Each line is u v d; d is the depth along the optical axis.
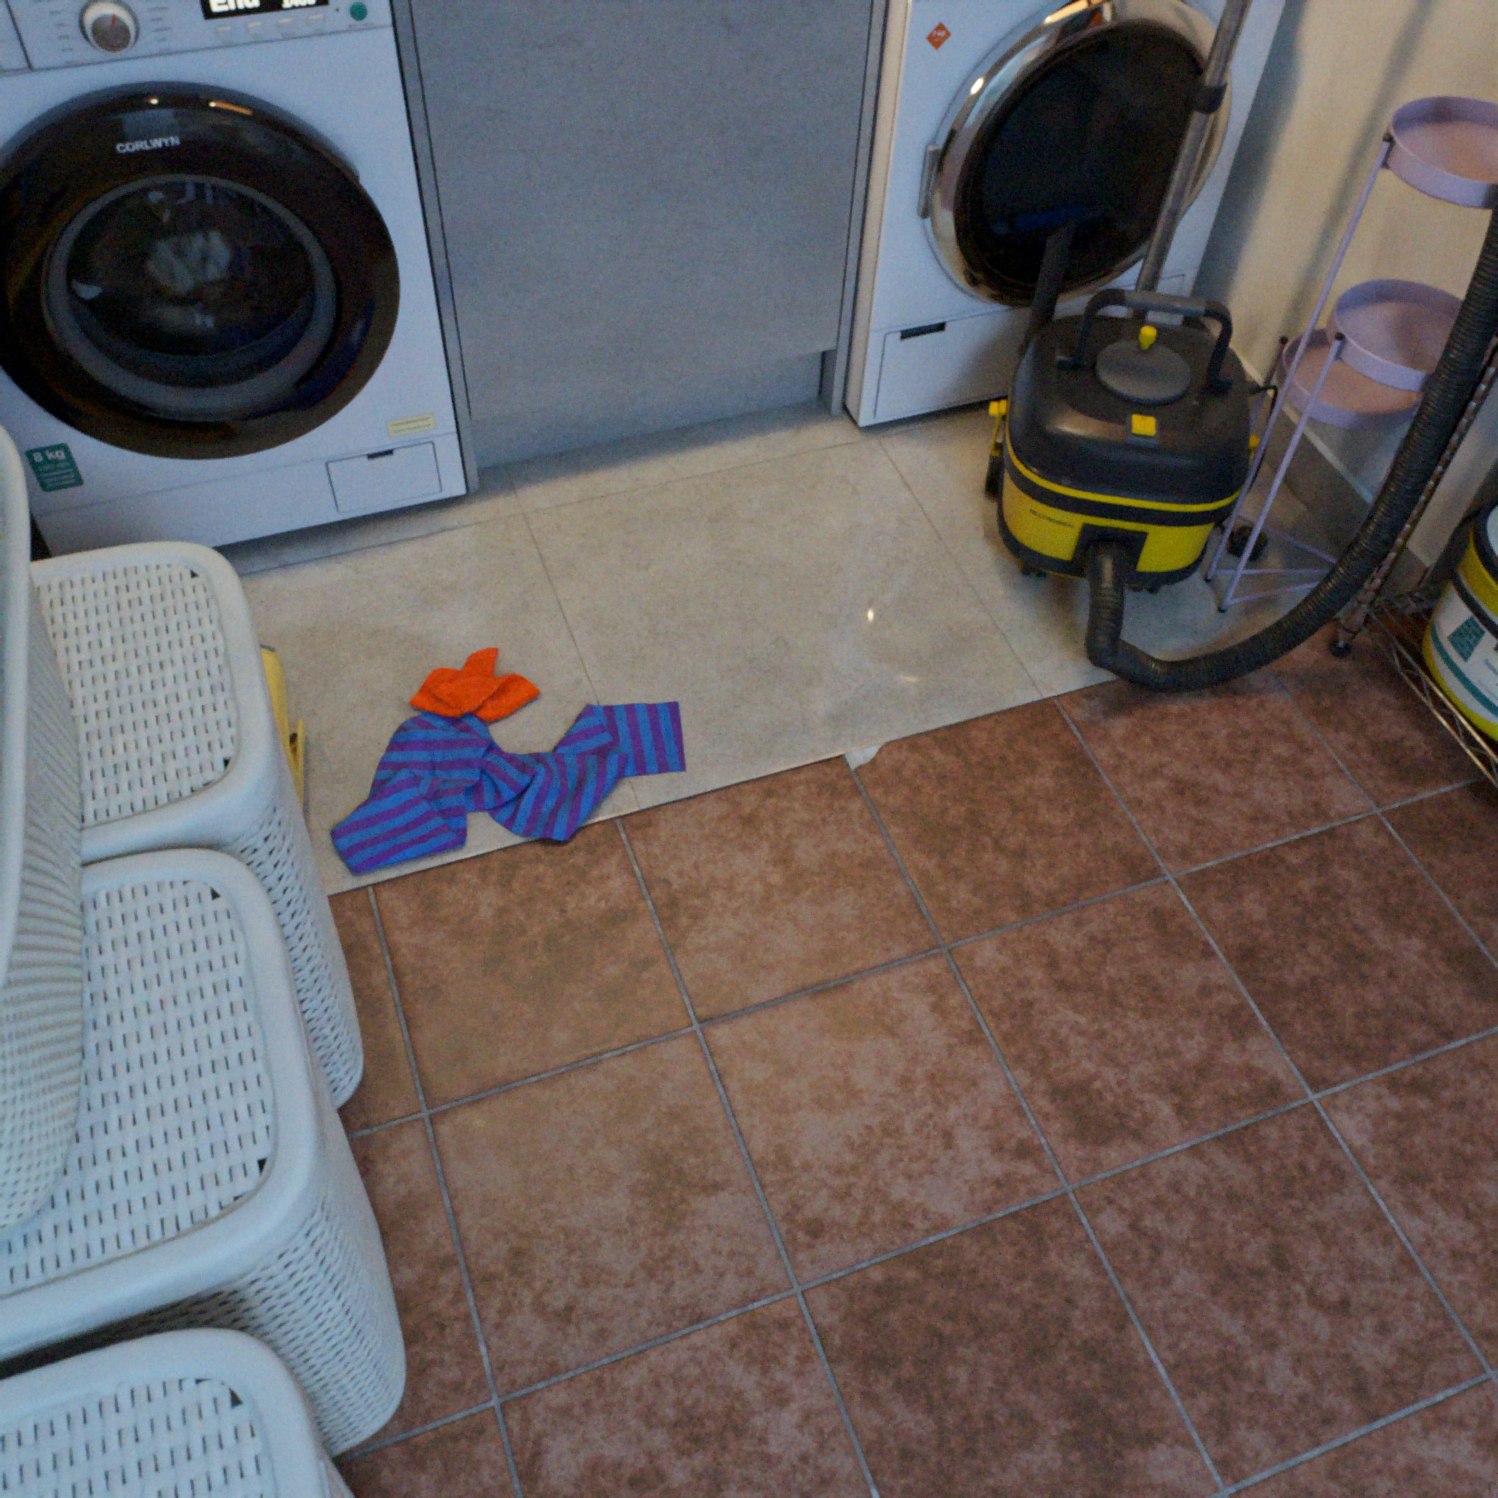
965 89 1.933
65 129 1.578
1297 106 2.109
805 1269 1.523
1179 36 1.953
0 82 1.557
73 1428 0.847
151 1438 0.846
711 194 1.999
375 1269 1.312
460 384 2.090
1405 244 1.981
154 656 1.220
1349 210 2.064
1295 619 1.990
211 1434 0.849
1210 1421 1.445
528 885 1.806
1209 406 1.946
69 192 1.620
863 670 2.053
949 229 2.064
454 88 1.759
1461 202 1.603
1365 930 1.815
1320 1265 1.548
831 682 2.037
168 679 1.206
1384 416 1.936
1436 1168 1.621
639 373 2.191
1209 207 2.267
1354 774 1.971
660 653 2.058
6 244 1.639
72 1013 0.960
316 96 1.687
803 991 1.731
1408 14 1.876
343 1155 1.246
